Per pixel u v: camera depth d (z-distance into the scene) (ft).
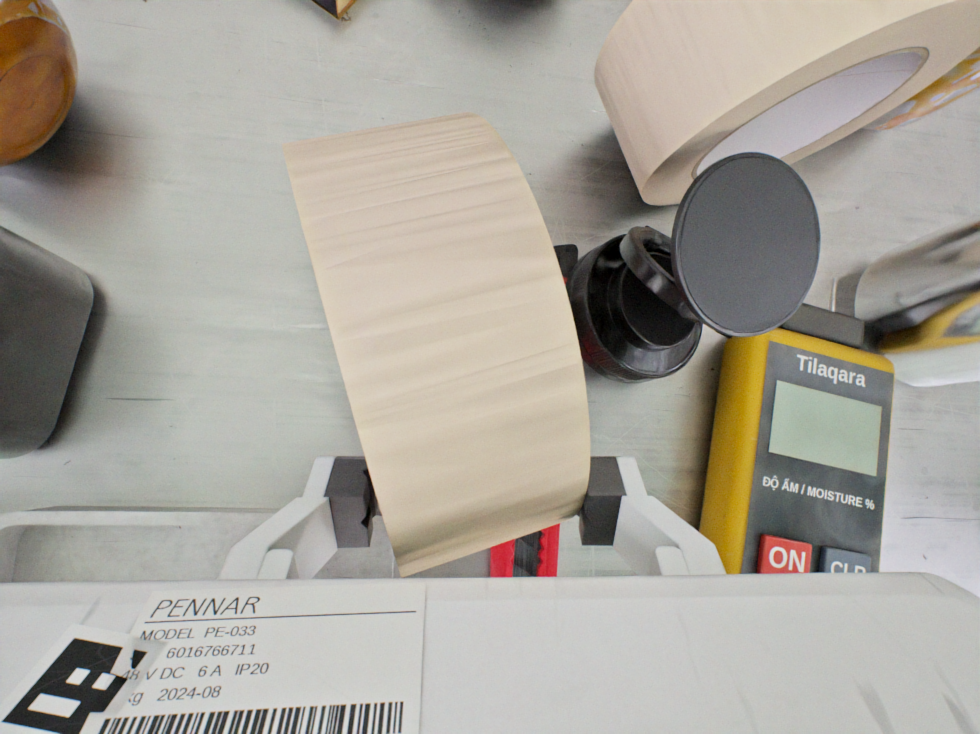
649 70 0.637
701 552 0.433
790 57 0.545
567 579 0.384
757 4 0.552
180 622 0.346
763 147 0.845
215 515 0.649
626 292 0.737
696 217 0.608
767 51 0.553
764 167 0.628
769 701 0.318
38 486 0.683
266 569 0.410
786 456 0.764
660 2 0.606
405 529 0.435
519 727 0.304
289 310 0.766
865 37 0.531
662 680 0.326
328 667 0.326
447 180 0.428
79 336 0.686
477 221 0.415
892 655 0.342
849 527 0.768
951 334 0.767
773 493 0.753
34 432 0.643
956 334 0.761
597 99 0.897
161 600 0.359
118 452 0.704
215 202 0.766
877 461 0.790
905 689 0.326
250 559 0.417
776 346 0.784
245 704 0.309
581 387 0.429
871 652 0.343
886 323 0.849
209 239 0.758
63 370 0.669
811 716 0.312
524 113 0.870
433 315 0.396
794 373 0.783
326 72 0.820
